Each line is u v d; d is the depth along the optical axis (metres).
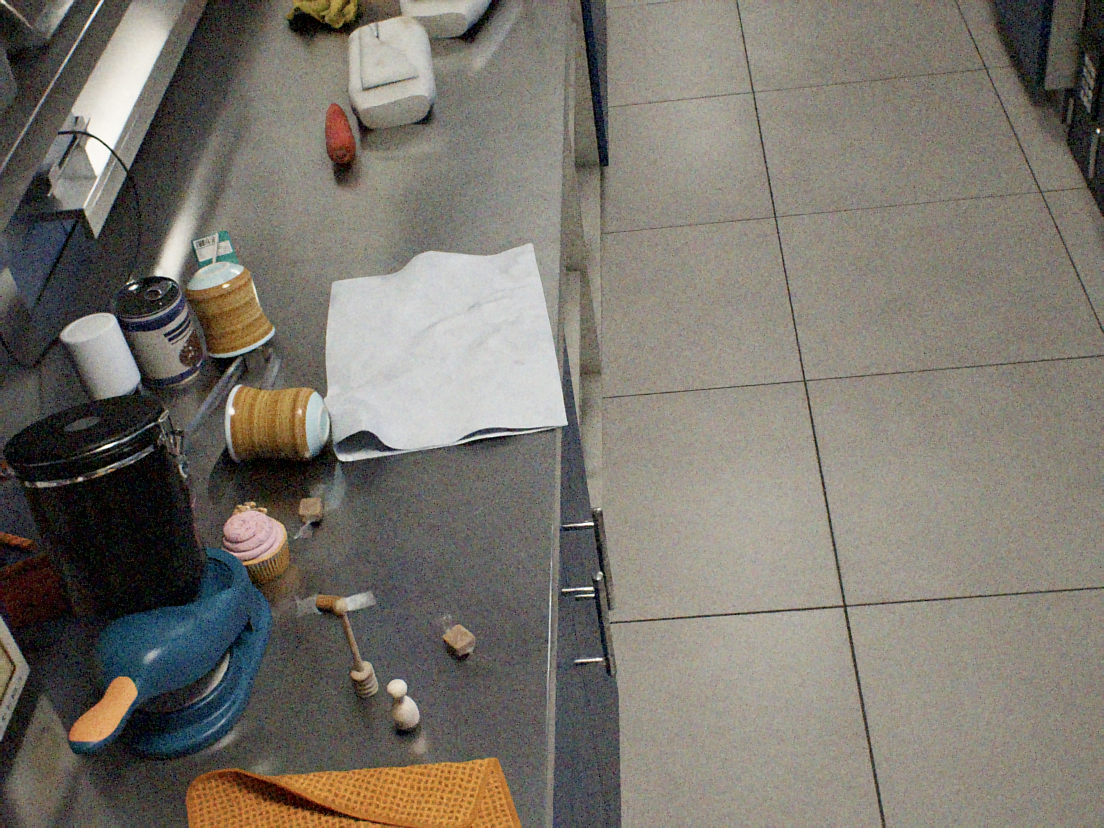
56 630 1.331
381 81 1.961
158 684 1.150
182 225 1.854
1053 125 3.489
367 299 1.658
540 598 1.289
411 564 1.341
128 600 1.200
